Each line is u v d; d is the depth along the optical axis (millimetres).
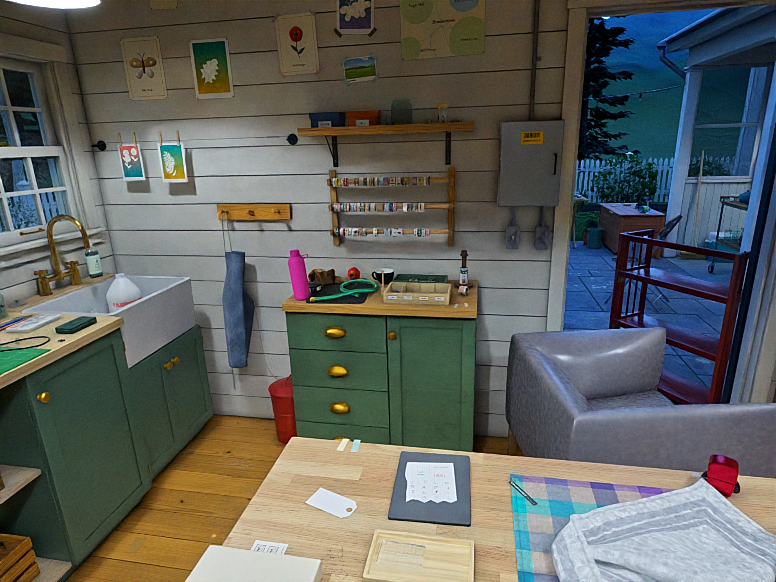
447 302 2029
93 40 2387
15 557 1642
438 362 2096
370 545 829
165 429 2347
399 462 1032
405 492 943
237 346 2565
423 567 776
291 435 2587
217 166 2460
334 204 2330
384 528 864
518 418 2012
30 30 2194
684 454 1518
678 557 746
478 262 2358
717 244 5952
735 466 891
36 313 2023
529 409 1860
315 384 2235
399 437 2235
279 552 820
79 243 2479
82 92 2478
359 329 2111
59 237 2334
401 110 2217
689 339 2802
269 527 875
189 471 2418
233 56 2285
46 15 2272
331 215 2425
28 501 1728
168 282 2530
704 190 6092
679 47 5511
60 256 2384
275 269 2570
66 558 1781
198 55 2312
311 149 2346
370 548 806
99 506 1894
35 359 1572
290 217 2451
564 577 732
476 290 2219
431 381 2129
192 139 2443
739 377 2362
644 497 917
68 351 1696
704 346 2704
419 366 2118
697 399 2780
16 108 2206
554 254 2265
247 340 2721
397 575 763
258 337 2712
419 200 2322
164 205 2579
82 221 2515
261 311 2660
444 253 2375
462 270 2247
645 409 1503
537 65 2062
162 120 2458
